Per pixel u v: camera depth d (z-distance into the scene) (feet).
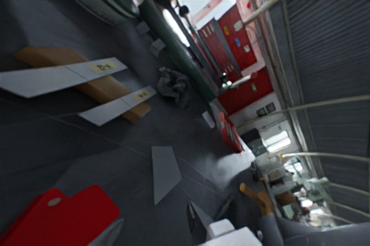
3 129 0.464
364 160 12.389
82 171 0.526
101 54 0.865
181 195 0.833
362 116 9.926
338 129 11.547
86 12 0.970
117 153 0.638
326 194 11.006
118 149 0.649
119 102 0.696
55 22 0.762
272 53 9.370
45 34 0.691
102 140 0.617
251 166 2.806
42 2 0.776
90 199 0.481
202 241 0.241
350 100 8.852
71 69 0.608
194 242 0.285
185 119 1.331
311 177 21.917
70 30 0.798
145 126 0.845
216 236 0.198
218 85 2.458
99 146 0.598
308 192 11.748
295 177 12.719
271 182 4.201
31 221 0.401
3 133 0.461
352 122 10.581
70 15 0.856
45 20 0.731
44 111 0.537
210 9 8.249
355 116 10.109
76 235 0.437
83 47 0.796
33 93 0.486
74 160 0.524
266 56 9.996
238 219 1.326
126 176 0.624
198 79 2.053
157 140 0.871
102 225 0.479
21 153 0.461
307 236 1.365
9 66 0.547
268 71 10.608
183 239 0.730
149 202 0.657
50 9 0.785
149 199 0.662
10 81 0.470
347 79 8.496
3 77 0.466
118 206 0.559
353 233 1.266
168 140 0.960
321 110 10.765
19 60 0.574
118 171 0.608
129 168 0.649
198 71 1.984
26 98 0.527
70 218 0.440
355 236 1.252
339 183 18.107
